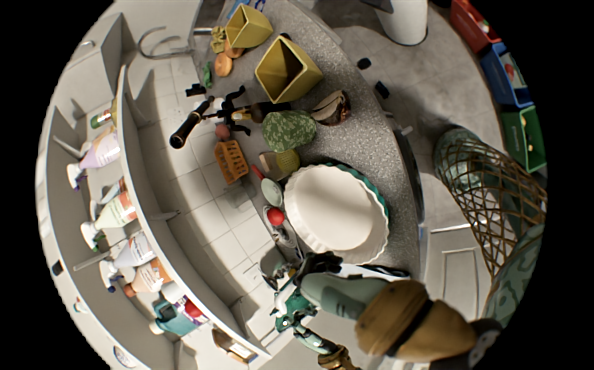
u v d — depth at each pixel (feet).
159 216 0.968
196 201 1.698
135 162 0.908
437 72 1.367
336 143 0.875
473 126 1.252
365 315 0.204
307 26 0.568
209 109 1.454
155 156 1.424
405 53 1.625
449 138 1.550
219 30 0.941
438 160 1.807
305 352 1.538
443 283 1.428
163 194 1.440
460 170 1.530
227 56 1.009
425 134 2.207
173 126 1.590
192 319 0.934
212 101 1.332
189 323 0.894
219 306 1.194
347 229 1.067
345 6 1.628
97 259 0.468
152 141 1.405
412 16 0.607
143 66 1.179
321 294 0.331
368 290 0.258
